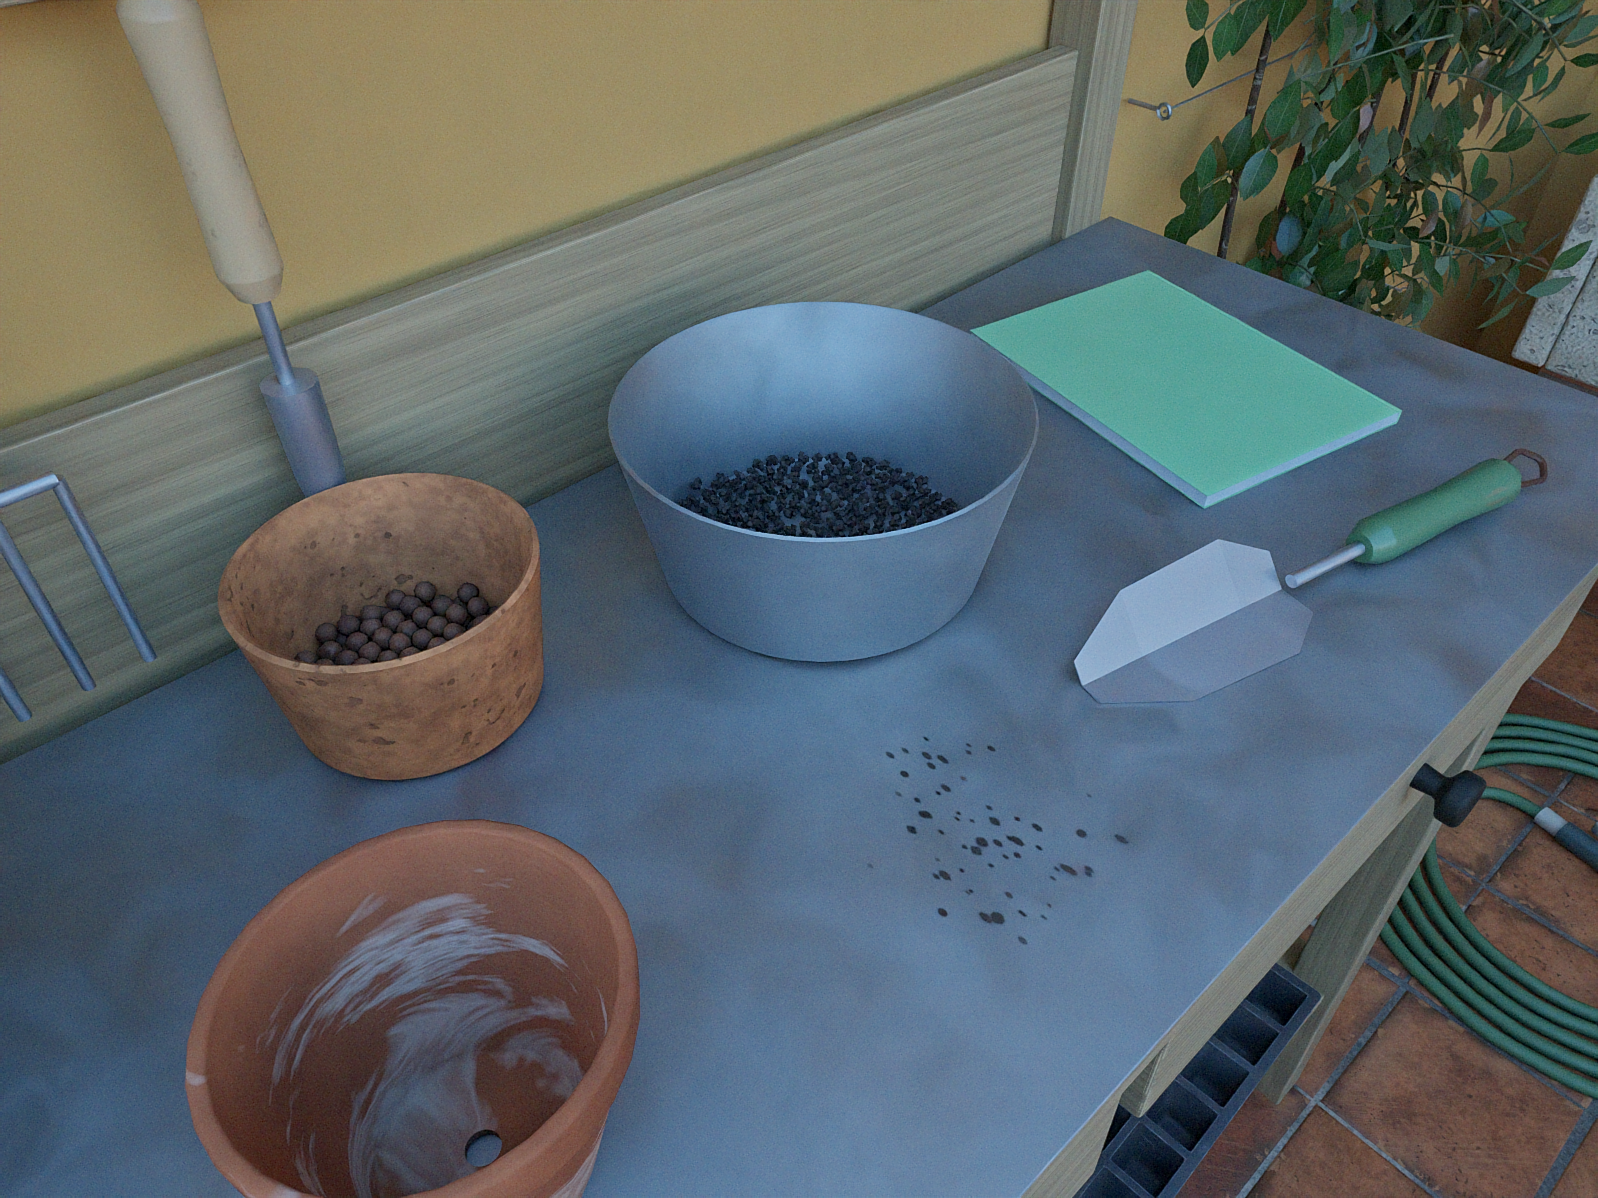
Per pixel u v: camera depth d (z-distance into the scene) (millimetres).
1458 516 681
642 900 514
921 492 708
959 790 558
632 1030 360
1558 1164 1283
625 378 636
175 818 548
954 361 680
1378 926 1103
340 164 593
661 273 722
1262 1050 1125
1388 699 600
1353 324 873
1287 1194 1257
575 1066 440
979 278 952
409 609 616
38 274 527
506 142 648
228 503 603
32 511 541
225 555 616
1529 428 773
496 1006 446
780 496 706
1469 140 1636
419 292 624
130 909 513
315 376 564
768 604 580
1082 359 821
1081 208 976
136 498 570
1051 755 573
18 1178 433
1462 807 646
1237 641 627
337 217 604
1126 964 491
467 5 598
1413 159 1342
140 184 537
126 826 545
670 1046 465
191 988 486
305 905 391
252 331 603
